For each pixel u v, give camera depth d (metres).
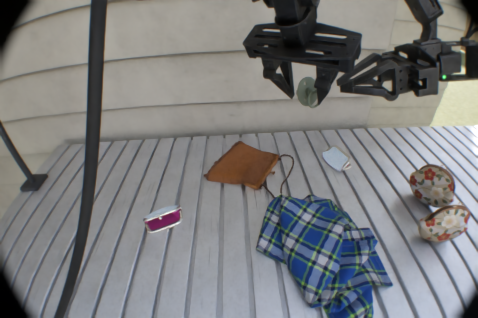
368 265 0.388
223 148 0.714
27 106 0.685
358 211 0.496
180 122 0.766
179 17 0.576
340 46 0.272
